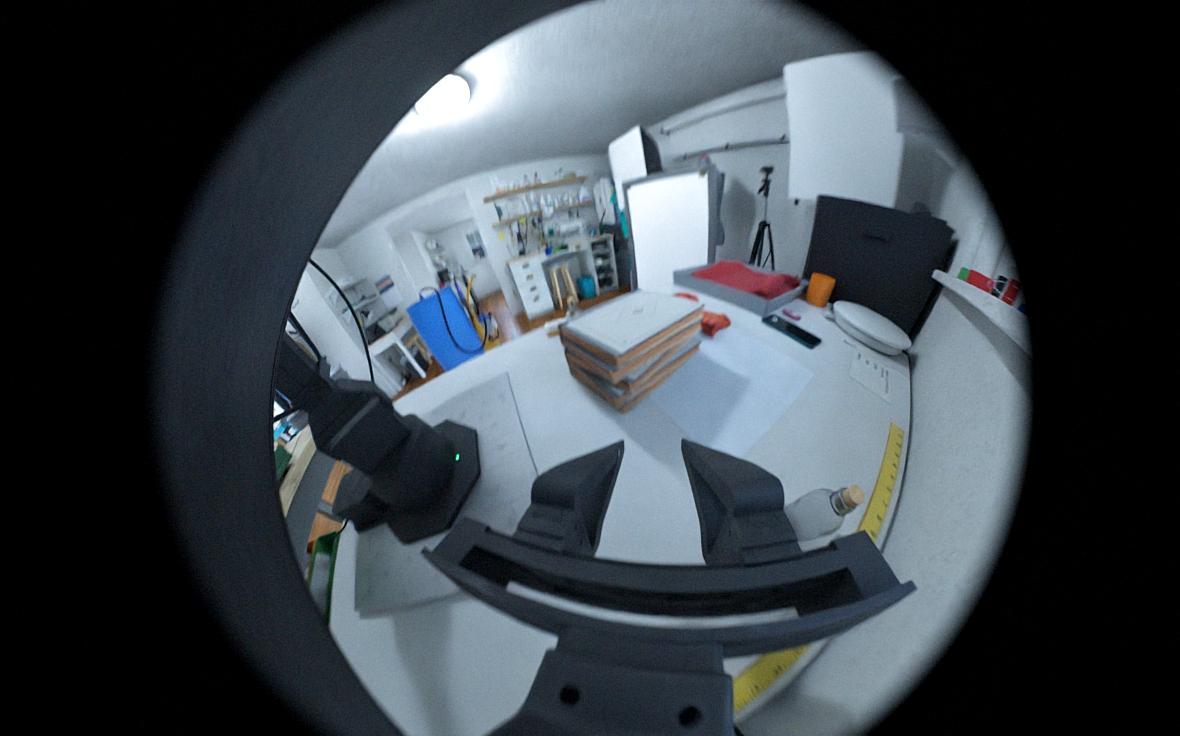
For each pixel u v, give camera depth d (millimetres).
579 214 2487
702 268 660
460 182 1608
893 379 169
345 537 176
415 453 188
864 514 91
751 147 727
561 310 2755
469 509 204
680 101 713
